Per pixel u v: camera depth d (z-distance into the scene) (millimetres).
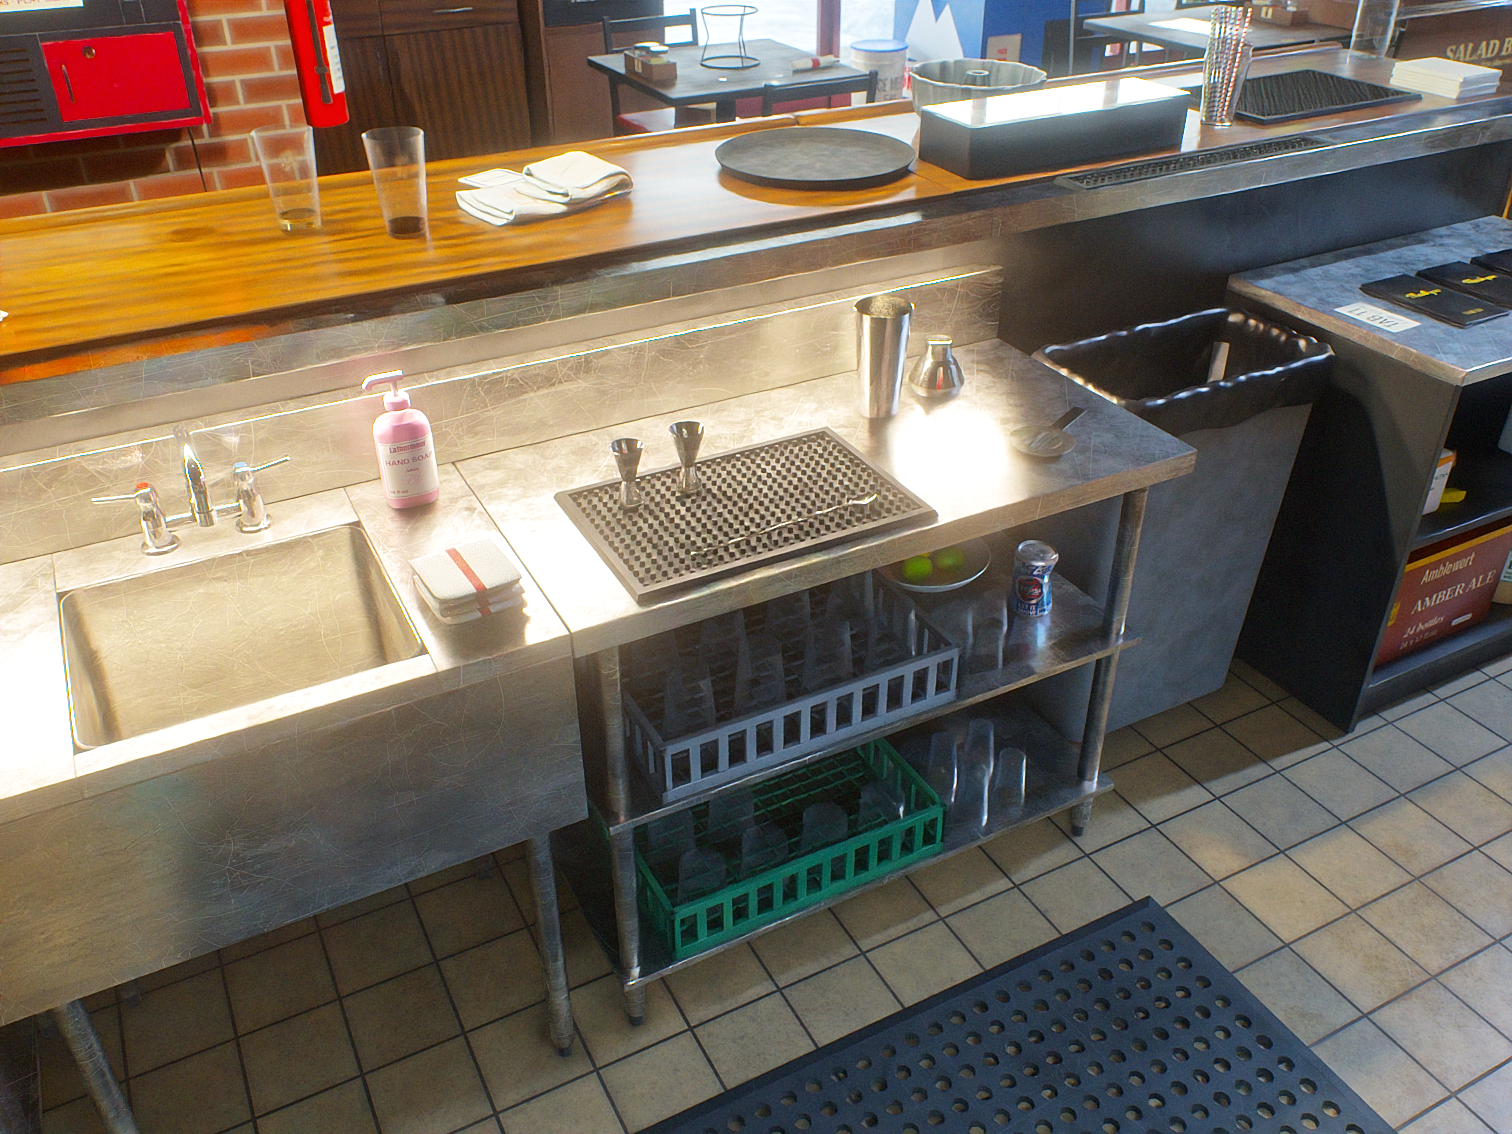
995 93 2345
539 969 2094
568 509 1756
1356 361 2333
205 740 1363
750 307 2065
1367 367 2315
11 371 1551
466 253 1872
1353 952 2112
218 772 1388
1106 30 5153
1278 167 2297
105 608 1641
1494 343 2242
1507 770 2485
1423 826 2357
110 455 1661
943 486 1820
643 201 2084
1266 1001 2030
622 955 1911
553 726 1579
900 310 1974
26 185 3264
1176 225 2422
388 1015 2020
